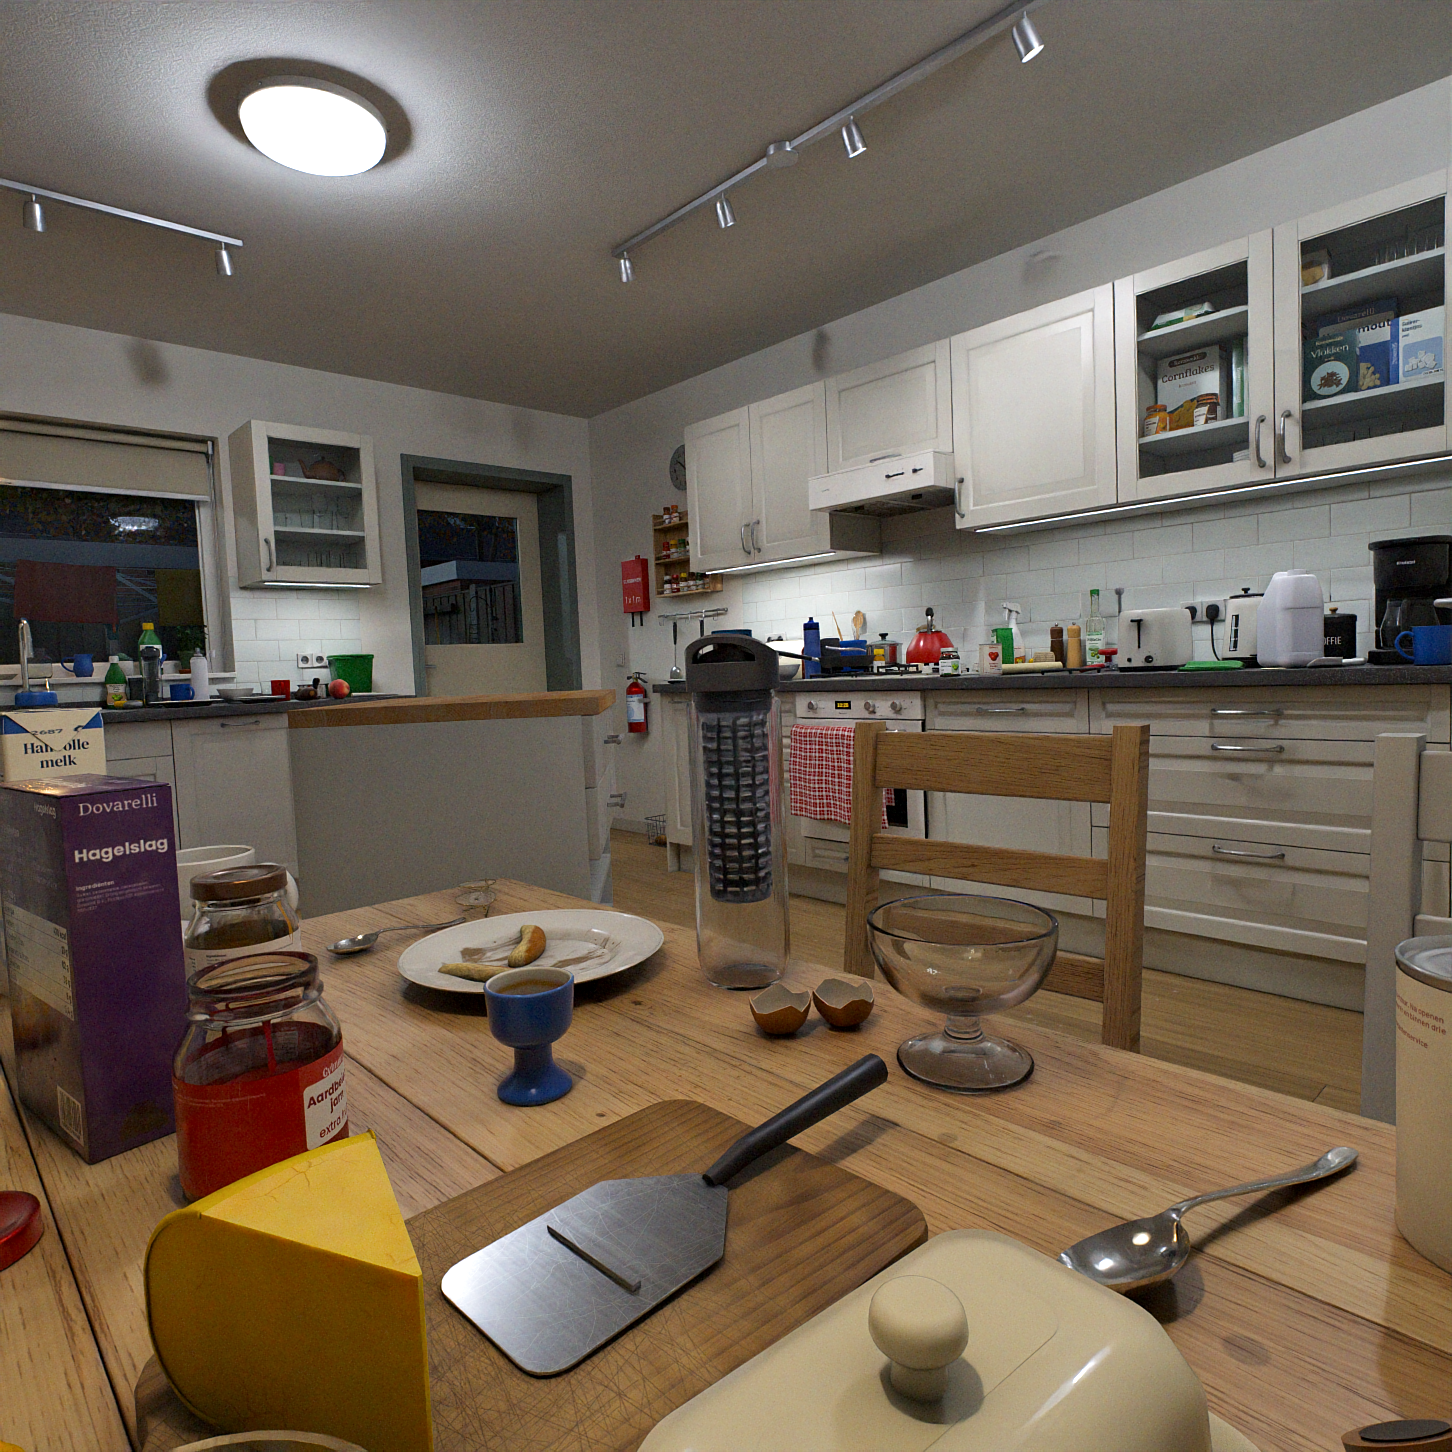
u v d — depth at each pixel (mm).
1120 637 2848
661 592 5112
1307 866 2410
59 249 3178
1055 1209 383
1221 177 2963
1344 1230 362
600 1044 573
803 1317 304
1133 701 2718
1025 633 3577
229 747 3738
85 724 719
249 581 4157
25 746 687
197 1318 270
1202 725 2577
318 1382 251
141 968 470
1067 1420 207
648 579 5273
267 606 4372
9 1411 299
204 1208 269
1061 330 3032
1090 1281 254
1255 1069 2109
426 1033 603
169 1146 468
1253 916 2519
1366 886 2320
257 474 4009
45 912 470
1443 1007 331
